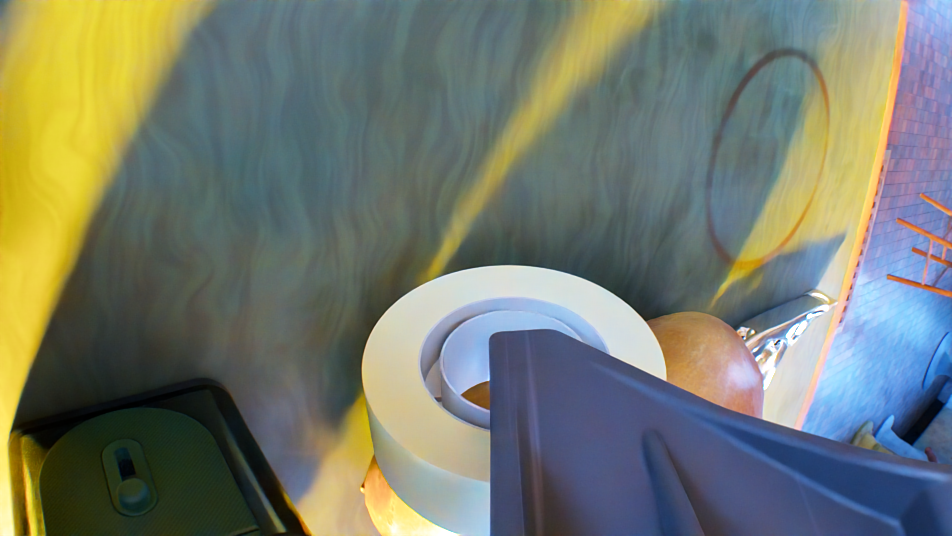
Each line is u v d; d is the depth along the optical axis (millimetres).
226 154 154
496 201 205
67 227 137
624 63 214
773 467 91
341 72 163
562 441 101
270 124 158
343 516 217
